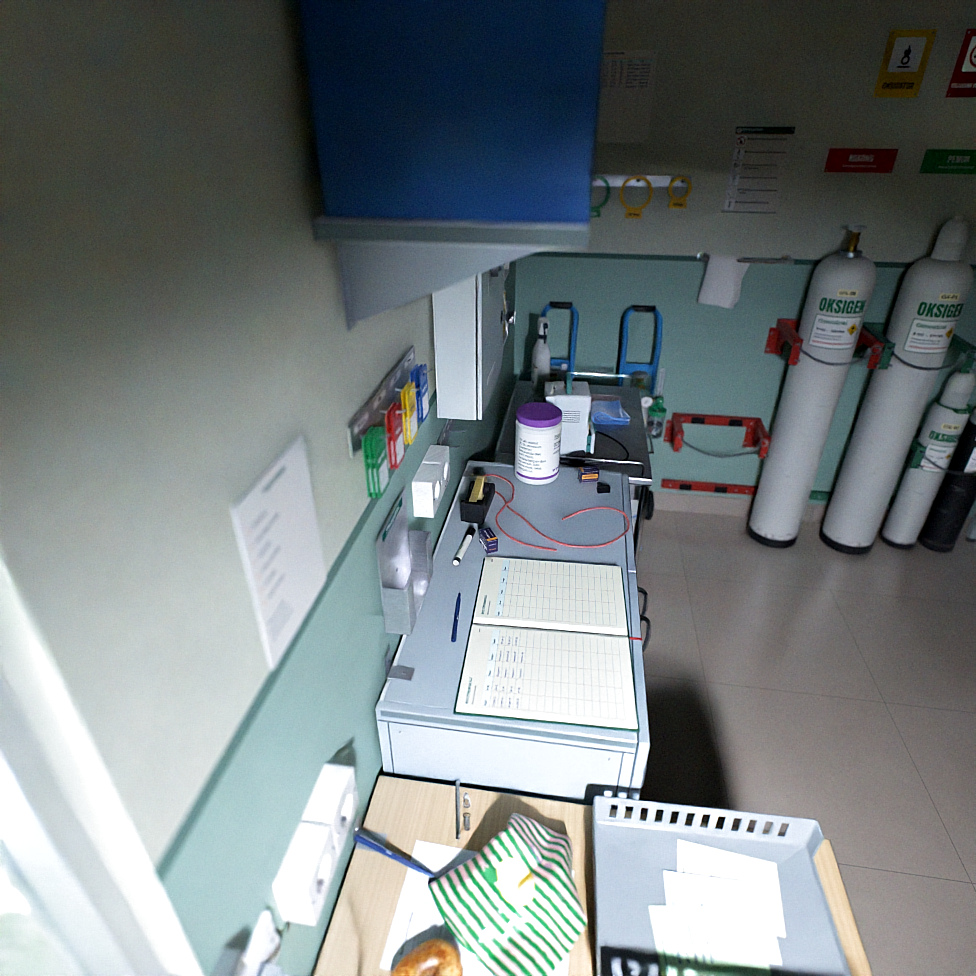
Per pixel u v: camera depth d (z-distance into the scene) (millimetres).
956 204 2388
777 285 2625
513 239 647
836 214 2464
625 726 1019
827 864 984
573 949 884
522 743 1043
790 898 938
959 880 1680
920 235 2457
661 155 2453
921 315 2372
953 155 2310
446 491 1575
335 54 602
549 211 643
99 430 406
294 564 685
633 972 857
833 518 2908
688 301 2711
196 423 510
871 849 1750
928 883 1673
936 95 2234
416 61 595
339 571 863
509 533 1491
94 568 411
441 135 623
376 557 1029
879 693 2218
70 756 432
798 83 2276
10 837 452
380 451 874
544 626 1212
